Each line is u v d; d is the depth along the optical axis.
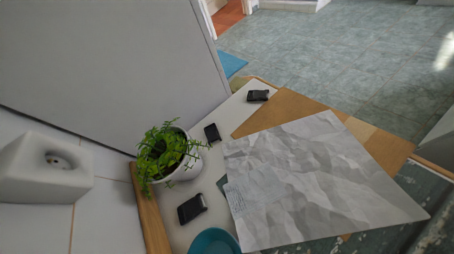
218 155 0.341
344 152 0.259
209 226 0.265
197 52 0.321
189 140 0.257
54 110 0.234
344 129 0.280
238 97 0.426
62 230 0.167
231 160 0.322
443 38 1.185
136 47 0.250
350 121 0.285
